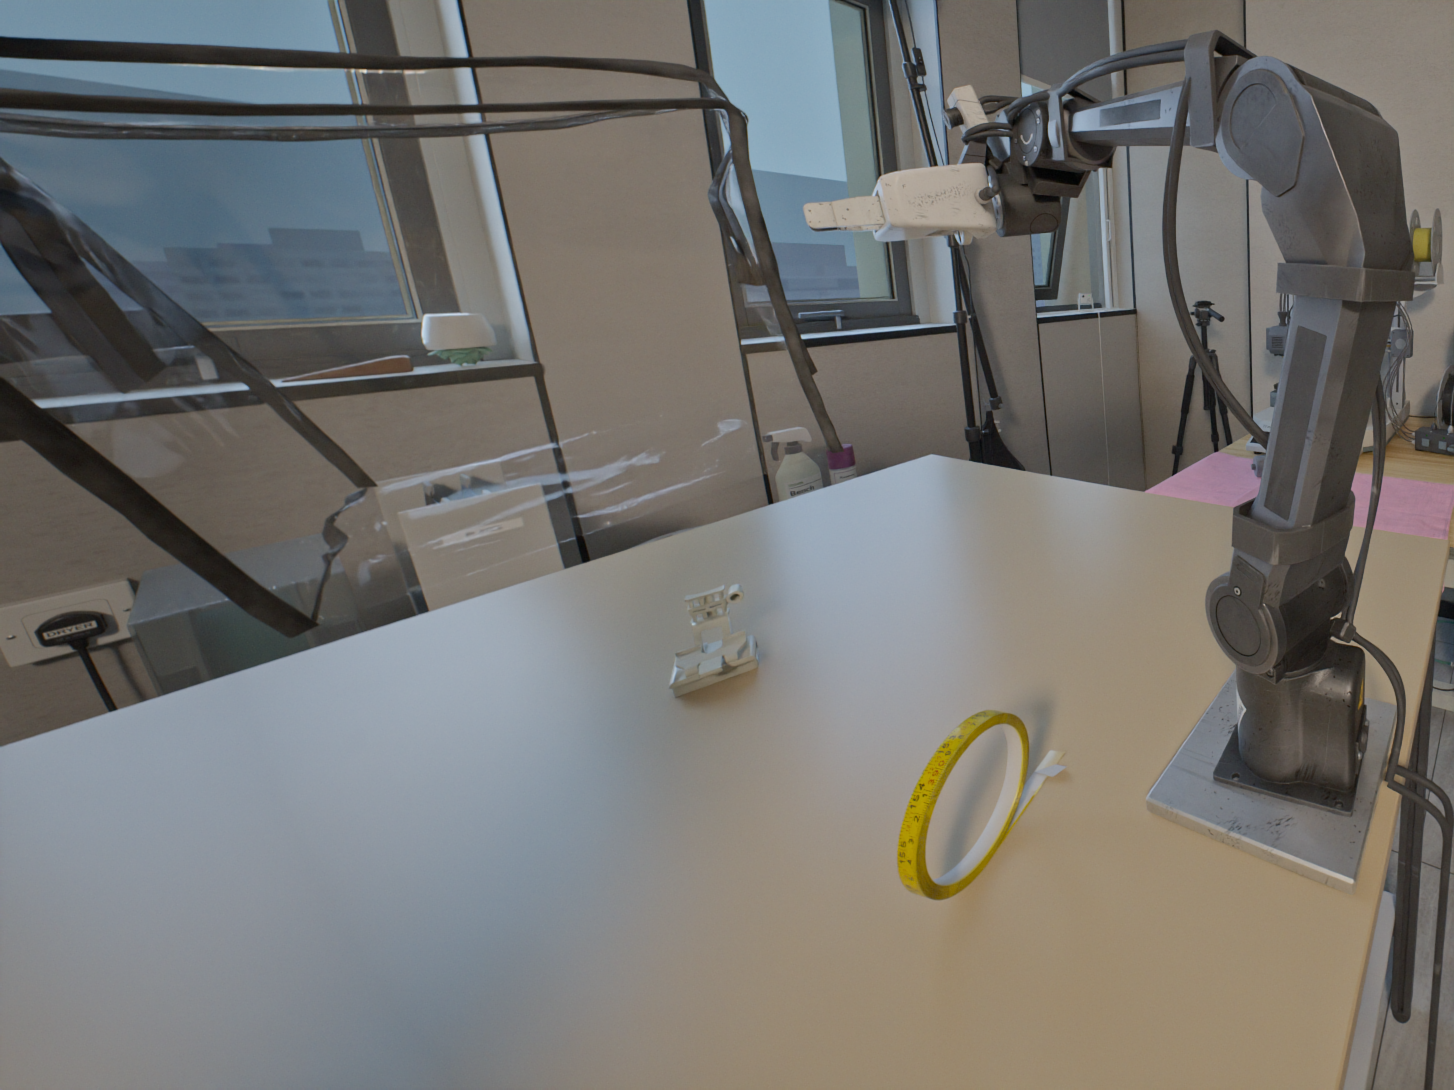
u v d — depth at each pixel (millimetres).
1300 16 1778
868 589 589
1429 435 1398
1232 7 2297
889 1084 211
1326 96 253
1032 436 2203
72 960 236
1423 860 1075
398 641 481
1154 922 273
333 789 331
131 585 675
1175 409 2763
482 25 918
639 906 272
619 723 394
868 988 242
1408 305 1792
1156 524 761
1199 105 278
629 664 459
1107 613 551
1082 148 419
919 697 431
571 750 368
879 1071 214
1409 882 776
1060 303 2978
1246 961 256
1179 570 637
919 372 1751
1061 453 2355
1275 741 335
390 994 231
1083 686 447
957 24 1778
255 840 296
